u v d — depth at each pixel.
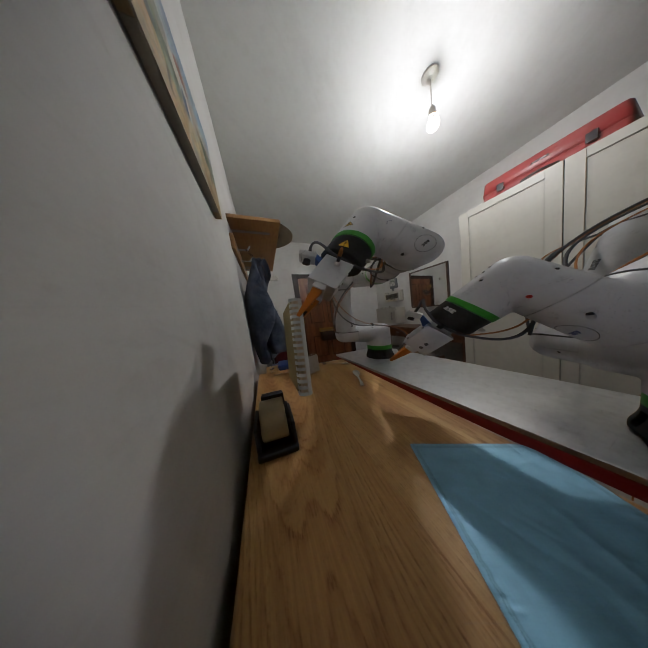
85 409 0.078
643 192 0.708
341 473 0.261
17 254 0.065
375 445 0.310
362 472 0.259
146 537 0.096
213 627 0.140
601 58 0.865
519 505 0.201
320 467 0.274
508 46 0.798
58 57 0.098
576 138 0.874
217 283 0.381
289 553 0.176
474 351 1.399
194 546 0.135
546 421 0.336
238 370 0.430
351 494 0.229
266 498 0.233
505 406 0.394
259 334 0.862
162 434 0.124
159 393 0.128
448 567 0.158
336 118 1.032
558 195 0.895
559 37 0.783
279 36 0.717
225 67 0.791
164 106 0.243
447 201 1.871
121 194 0.128
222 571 0.171
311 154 1.248
